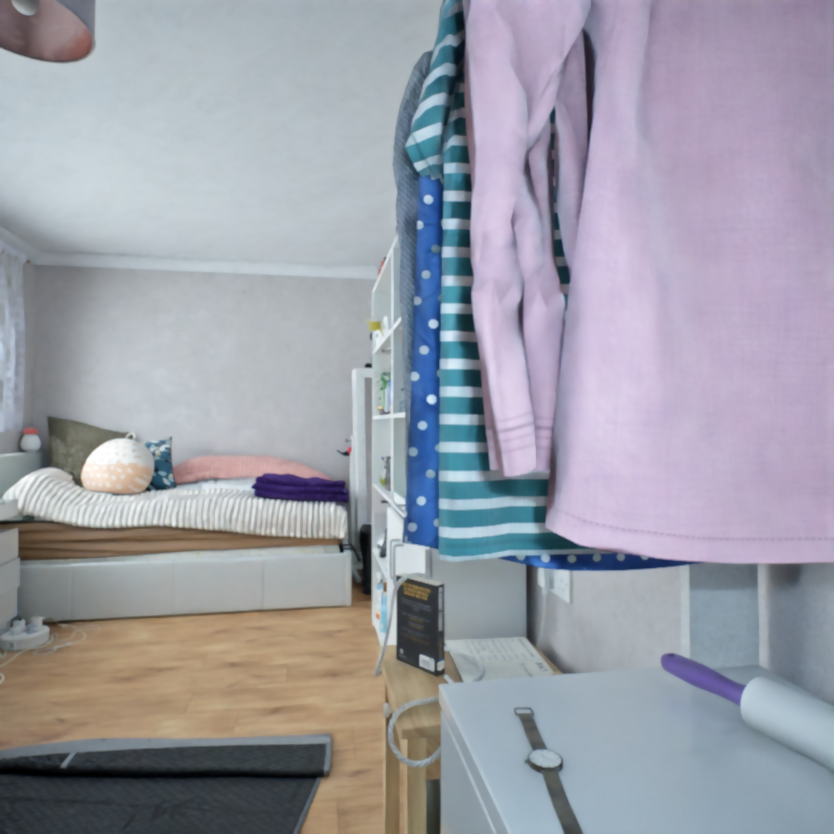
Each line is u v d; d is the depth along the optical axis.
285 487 3.433
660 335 0.320
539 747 0.543
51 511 3.142
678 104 0.359
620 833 0.437
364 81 2.036
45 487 3.206
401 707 1.096
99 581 3.145
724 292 0.354
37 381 4.062
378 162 2.664
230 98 2.142
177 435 4.215
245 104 2.182
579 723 0.598
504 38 0.306
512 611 1.551
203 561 3.242
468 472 0.492
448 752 0.646
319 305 4.413
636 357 0.314
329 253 4.077
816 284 0.347
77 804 1.608
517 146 0.307
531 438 0.311
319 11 1.691
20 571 3.080
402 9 1.683
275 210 3.260
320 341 4.409
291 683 2.378
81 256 4.089
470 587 1.533
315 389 4.394
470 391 0.496
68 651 2.716
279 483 3.469
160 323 4.212
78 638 2.881
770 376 0.353
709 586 0.734
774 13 0.361
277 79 2.024
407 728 1.045
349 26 1.755
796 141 0.351
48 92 2.102
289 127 2.351
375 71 1.978
